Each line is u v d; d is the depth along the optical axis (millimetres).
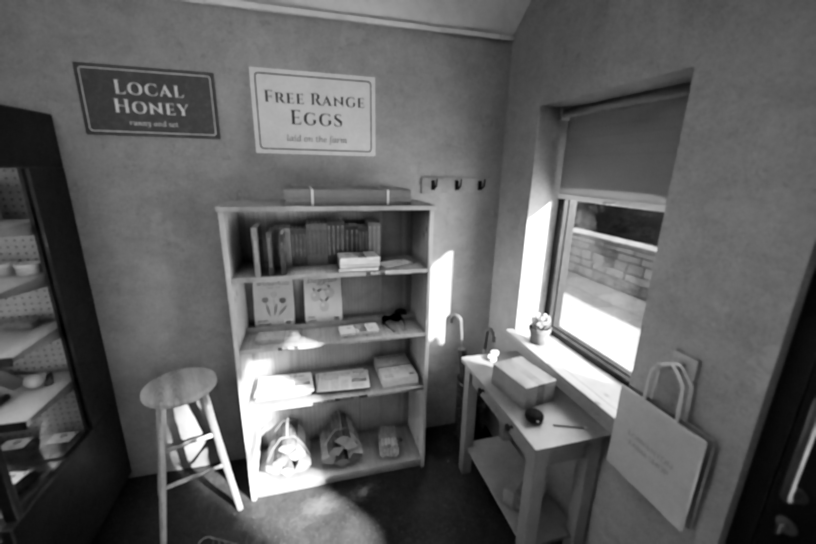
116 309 1905
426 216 1910
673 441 1163
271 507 1995
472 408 2119
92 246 1803
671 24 1181
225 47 1732
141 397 1714
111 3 1585
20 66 1562
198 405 2154
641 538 1396
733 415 1063
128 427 2081
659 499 1222
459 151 2162
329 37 1833
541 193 1996
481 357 2101
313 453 2283
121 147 1729
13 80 1567
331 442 2194
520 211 2083
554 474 1902
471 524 1923
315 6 1766
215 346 2089
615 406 1503
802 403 935
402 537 1848
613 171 1631
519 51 2012
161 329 1989
